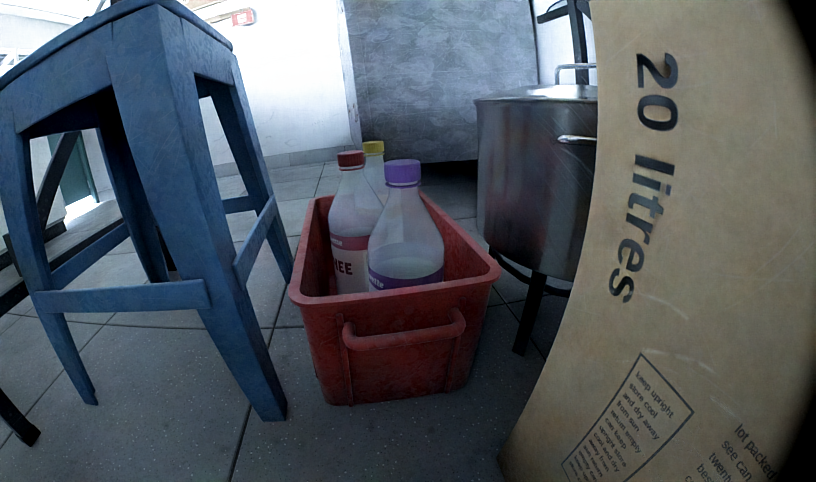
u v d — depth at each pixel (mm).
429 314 256
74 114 346
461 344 272
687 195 56
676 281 62
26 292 304
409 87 761
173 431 297
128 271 777
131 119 207
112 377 384
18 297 289
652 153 70
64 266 338
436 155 830
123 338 481
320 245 528
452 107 771
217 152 2096
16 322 542
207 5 1650
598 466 87
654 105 63
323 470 245
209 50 295
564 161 217
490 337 375
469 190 1031
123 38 185
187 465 253
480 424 257
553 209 241
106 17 173
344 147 2025
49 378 368
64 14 2996
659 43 50
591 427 102
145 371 399
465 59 711
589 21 425
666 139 61
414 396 308
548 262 259
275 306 541
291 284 280
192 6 1656
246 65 1840
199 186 231
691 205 54
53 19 2954
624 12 60
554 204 238
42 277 259
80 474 216
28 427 241
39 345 456
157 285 249
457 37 688
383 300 242
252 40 1767
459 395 301
